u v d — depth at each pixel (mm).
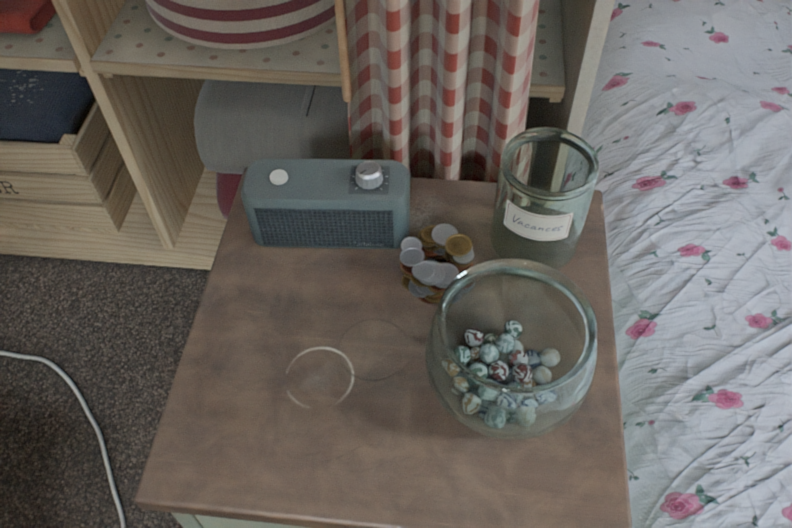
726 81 878
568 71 827
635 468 637
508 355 542
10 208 1195
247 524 559
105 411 1065
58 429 1049
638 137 814
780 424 613
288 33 889
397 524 493
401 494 505
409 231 653
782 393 627
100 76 918
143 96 1044
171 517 967
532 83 839
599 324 588
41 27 923
